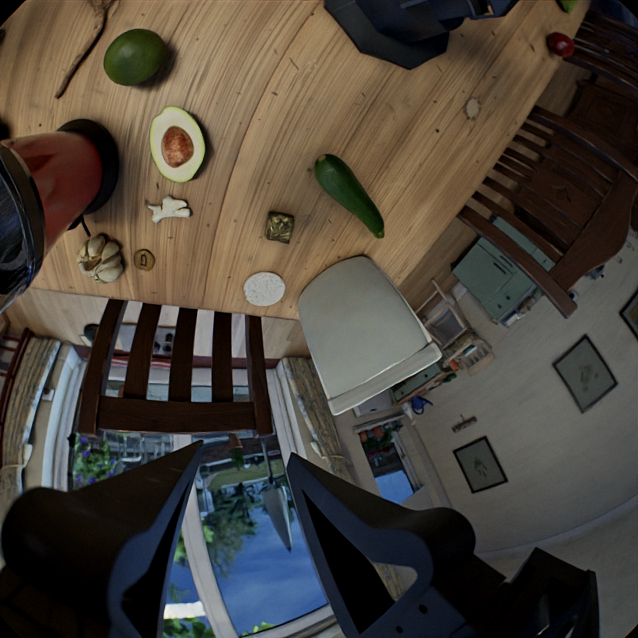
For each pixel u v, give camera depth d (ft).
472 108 0.738
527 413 4.354
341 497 0.177
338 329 1.181
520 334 4.920
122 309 1.236
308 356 7.338
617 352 2.269
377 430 6.822
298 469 0.251
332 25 0.376
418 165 1.017
